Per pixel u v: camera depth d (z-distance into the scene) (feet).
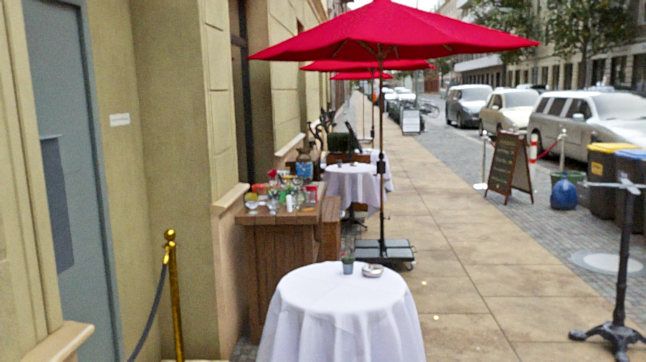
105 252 8.143
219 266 9.857
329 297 7.351
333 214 14.590
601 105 29.707
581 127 29.726
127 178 8.855
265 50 15.135
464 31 12.963
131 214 8.989
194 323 10.115
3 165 3.957
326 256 14.088
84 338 4.602
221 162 10.248
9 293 3.961
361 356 6.857
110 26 8.331
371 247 15.721
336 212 14.818
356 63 23.264
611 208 19.539
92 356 7.741
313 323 6.955
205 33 9.345
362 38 10.546
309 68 23.625
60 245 4.768
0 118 3.933
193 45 9.104
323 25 14.370
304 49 12.190
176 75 9.225
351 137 20.848
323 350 7.150
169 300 10.060
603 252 15.991
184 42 9.105
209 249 9.803
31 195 4.276
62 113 7.050
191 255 9.851
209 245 9.788
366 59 17.791
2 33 3.954
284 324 7.282
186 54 9.142
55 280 4.574
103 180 8.014
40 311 4.368
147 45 9.161
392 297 7.263
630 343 9.995
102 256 8.103
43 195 4.419
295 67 23.388
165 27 9.079
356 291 7.541
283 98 19.293
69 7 7.282
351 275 8.196
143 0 9.019
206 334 10.141
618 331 10.156
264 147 17.018
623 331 10.139
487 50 14.796
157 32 9.105
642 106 29.391
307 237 10.272
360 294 7.427
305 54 16.320
